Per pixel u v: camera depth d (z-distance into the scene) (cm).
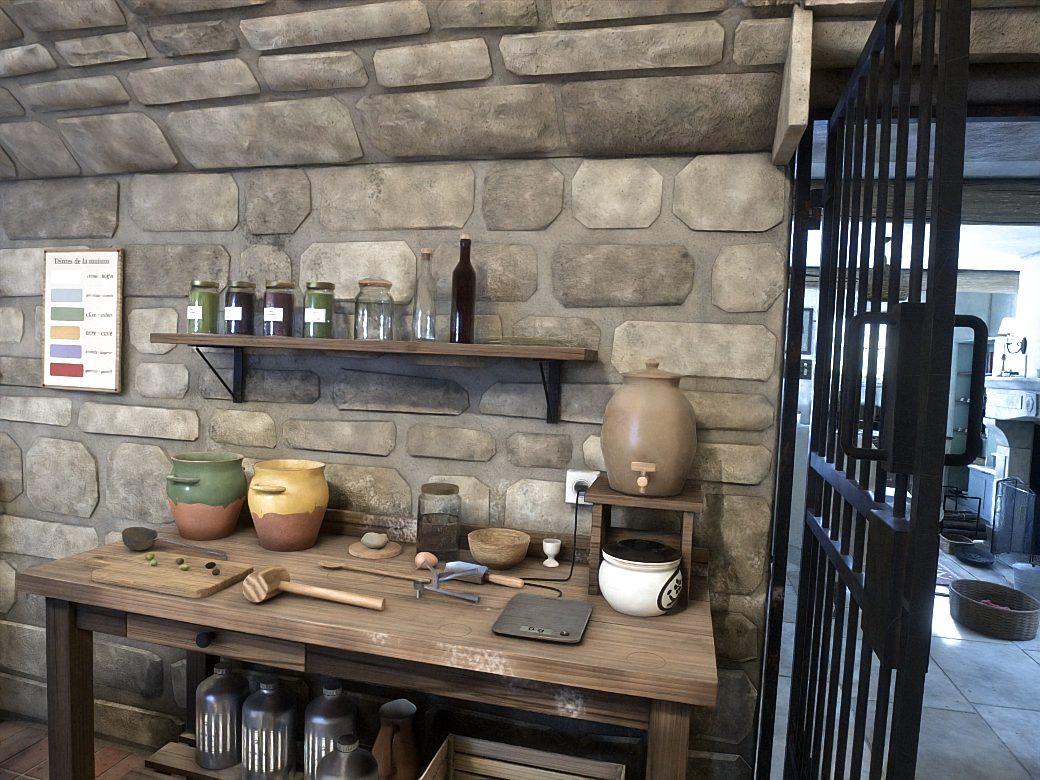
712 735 176.4
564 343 164.2
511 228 185.3
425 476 194.9
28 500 232.2
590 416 181.0
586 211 179.3
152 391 215.6
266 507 172.0
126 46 175.0
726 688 174.7
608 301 178.9
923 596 78.8
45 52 181.2
